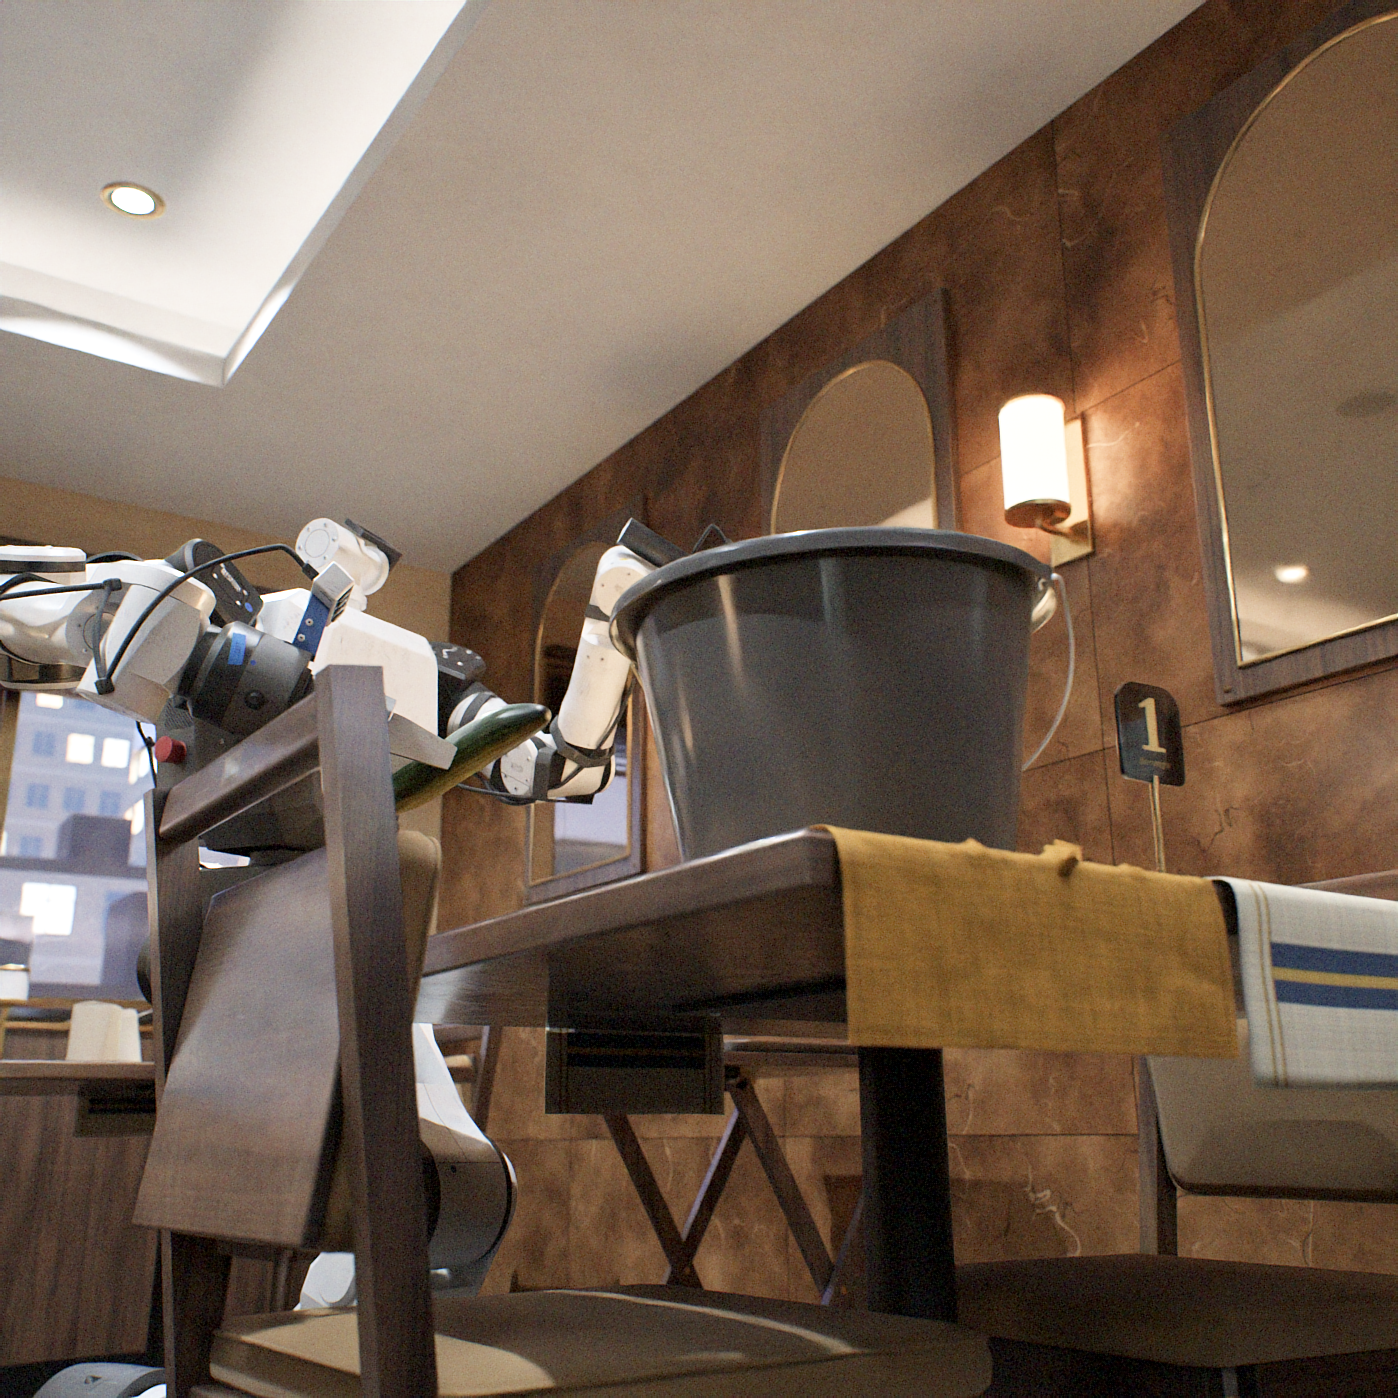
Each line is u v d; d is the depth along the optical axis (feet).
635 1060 5.551
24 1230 12.396
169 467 13.599
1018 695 3.514
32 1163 12.539
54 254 11.754
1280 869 6.929
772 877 2.509
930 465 9.366
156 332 12.394
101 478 13.824
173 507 14.447
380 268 10.528
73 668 4.593
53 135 10.395
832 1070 8.266
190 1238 3.699
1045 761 8.281
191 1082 3.555
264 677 3.935
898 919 2.491
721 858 2.649
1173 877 2.948
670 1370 2.909
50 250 11.703
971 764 3.338
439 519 14.736
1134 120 8.462
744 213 9.919
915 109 8.948
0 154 10.598
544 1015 4.825
